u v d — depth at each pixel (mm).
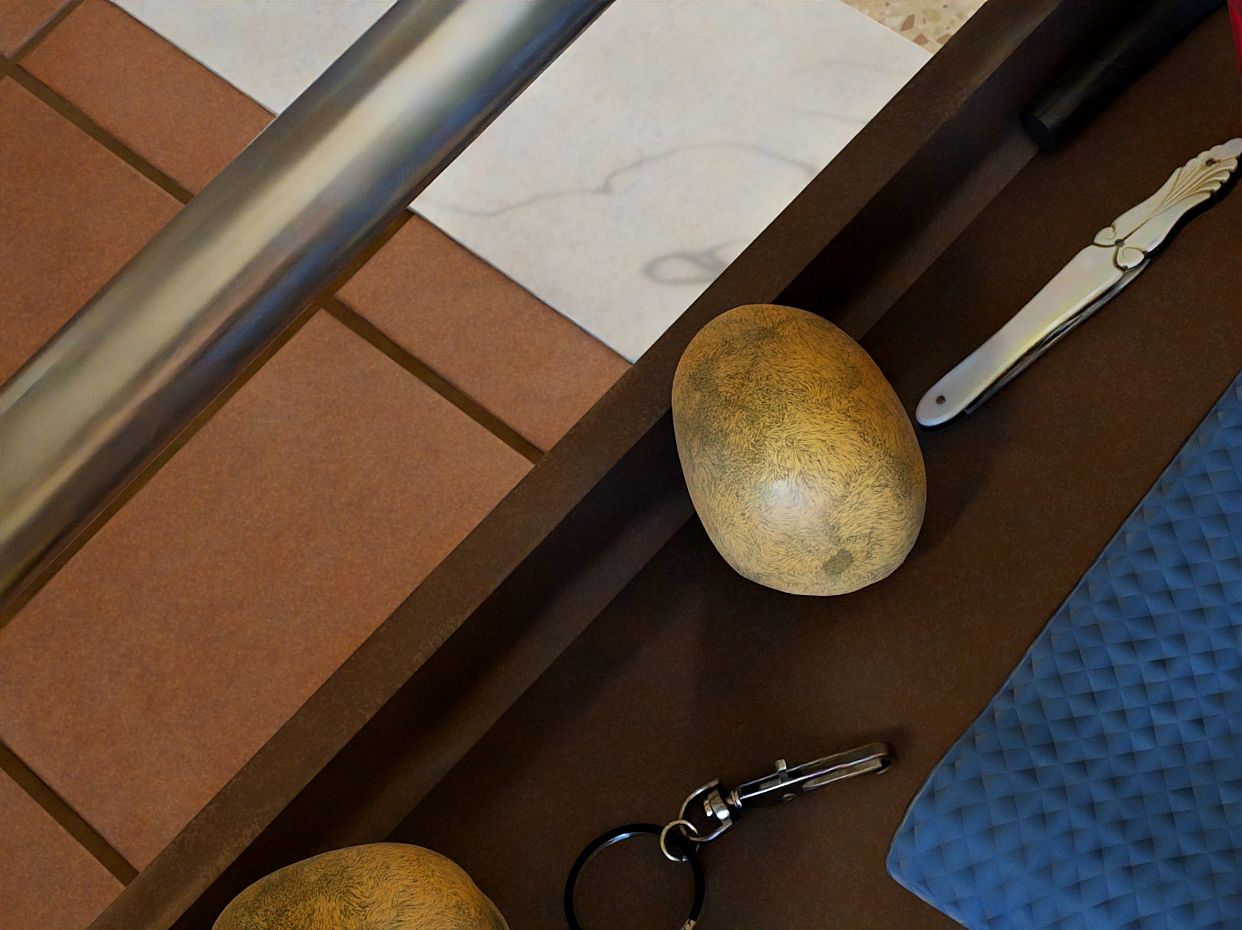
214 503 1624
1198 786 482
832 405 501
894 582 532
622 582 547
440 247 1671
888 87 1641
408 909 475
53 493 457
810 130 1640
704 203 1634
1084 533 527
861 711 521
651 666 537
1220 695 490
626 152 1666
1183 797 482
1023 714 497
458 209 1677
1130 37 566
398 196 476
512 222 1663
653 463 543
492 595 529
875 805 512
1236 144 554
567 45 488
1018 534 530
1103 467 533
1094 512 529
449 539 1573
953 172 565
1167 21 567
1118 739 489
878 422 505
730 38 1687
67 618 1612
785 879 509
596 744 532
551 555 536
